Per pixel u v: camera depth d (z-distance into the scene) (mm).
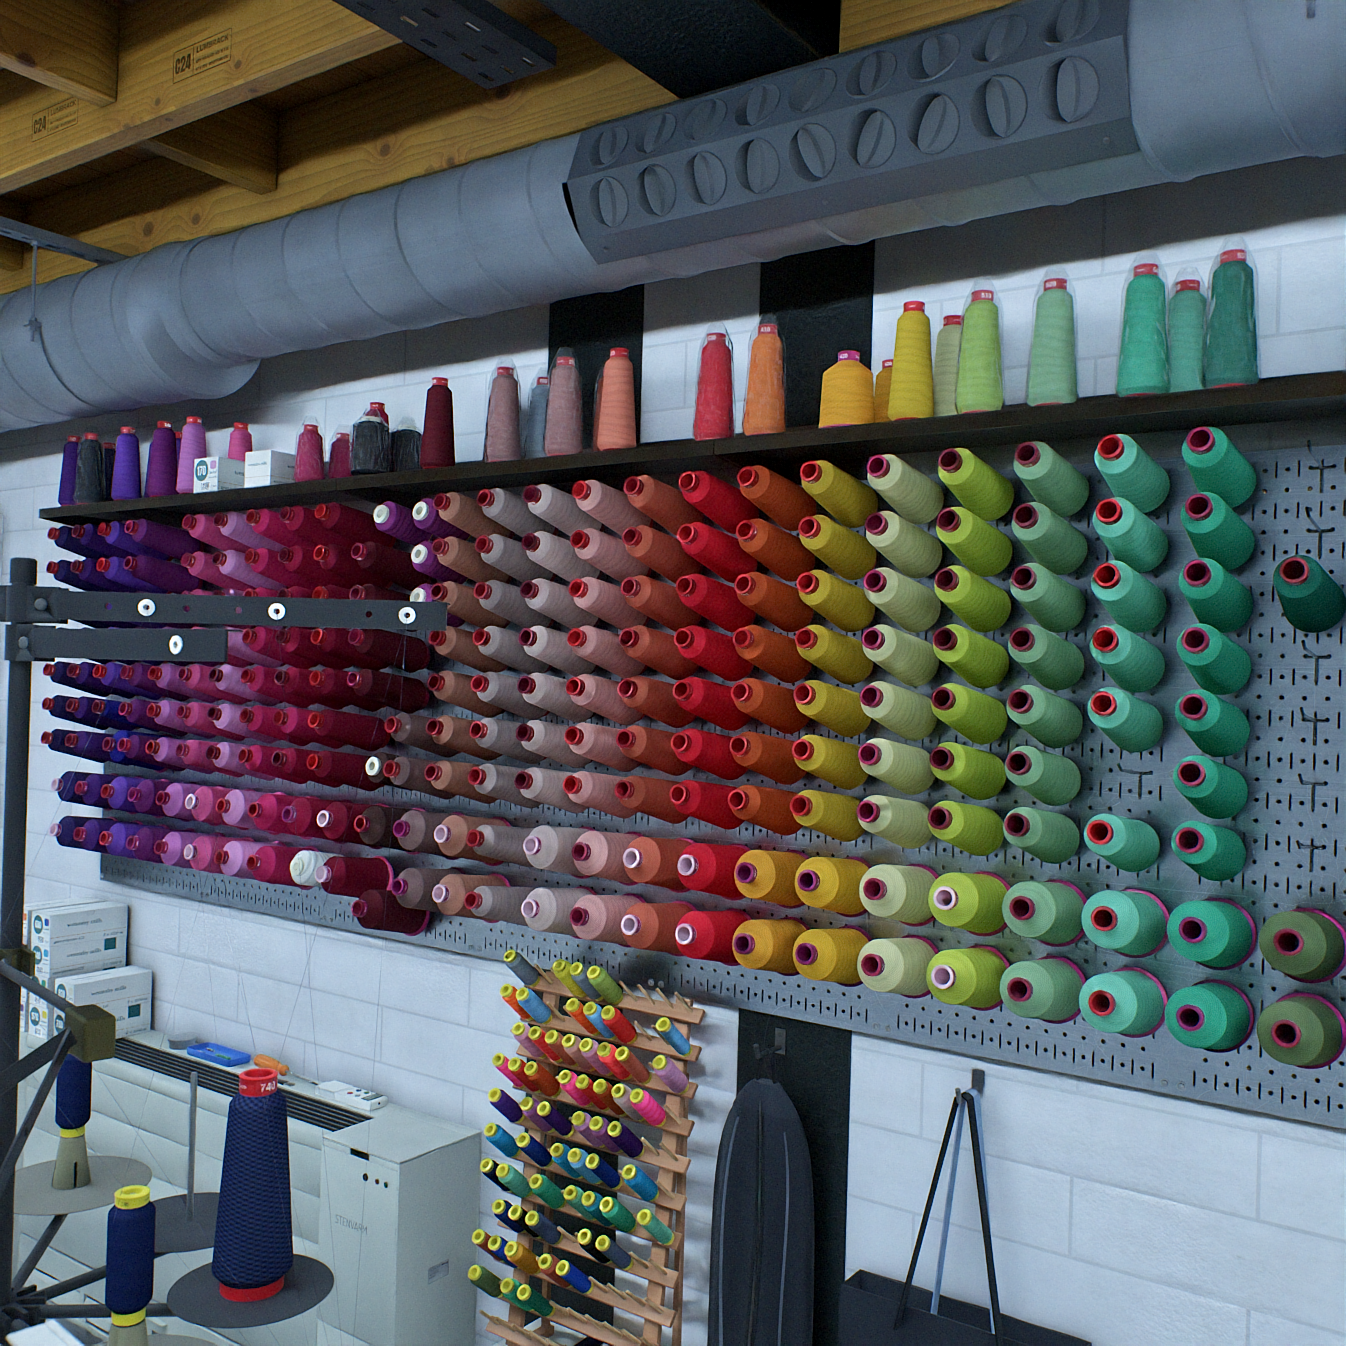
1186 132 1358
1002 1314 1754
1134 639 1529
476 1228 2319
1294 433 1576
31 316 2510
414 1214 2192
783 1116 1905
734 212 1653
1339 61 1249
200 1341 919
